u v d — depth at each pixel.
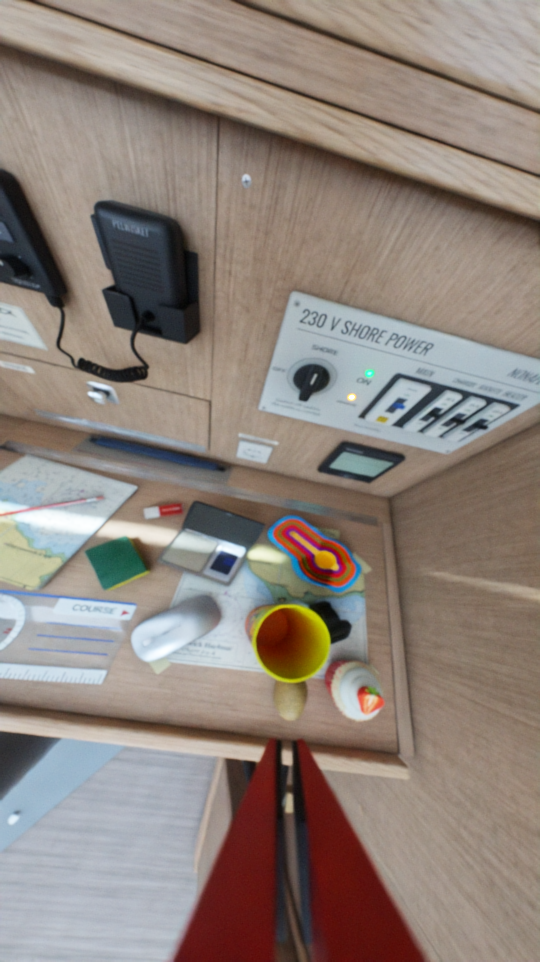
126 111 0.148
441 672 0.311
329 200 0.167
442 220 0.168
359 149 0.133
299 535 0.404
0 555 0.341
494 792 0.227
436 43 0.106
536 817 0.199
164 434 0.463
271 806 0.058
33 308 0.274
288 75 0.117
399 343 0.238
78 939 0.579
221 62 0.117
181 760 0.774
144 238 0.179
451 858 0.239
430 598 0.364
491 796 0.228
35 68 0.140
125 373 0.268
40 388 0.397
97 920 0.597
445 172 0.135
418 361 0.251
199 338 0.275
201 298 0.237
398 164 0.135
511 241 0.171
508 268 0.184
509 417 0.296
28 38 0.119
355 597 0.406
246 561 0.407
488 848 0.218
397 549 0.471
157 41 0.115
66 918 0.591
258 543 0.431
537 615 0.243
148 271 0.197
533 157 0.127
